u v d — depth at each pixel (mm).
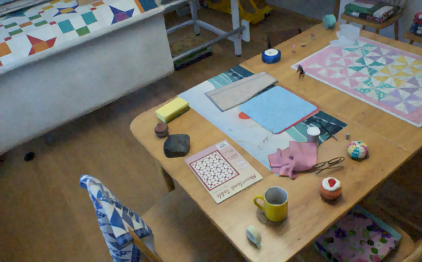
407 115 1422
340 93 1600
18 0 2440
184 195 1649
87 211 2224
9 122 2252
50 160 2653
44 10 2341
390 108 1469
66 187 2411
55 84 2306
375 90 1576
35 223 2202
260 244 1068
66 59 2271
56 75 2276
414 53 1777
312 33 2086
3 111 2189
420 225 1860
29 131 2372
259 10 4029
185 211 1577
